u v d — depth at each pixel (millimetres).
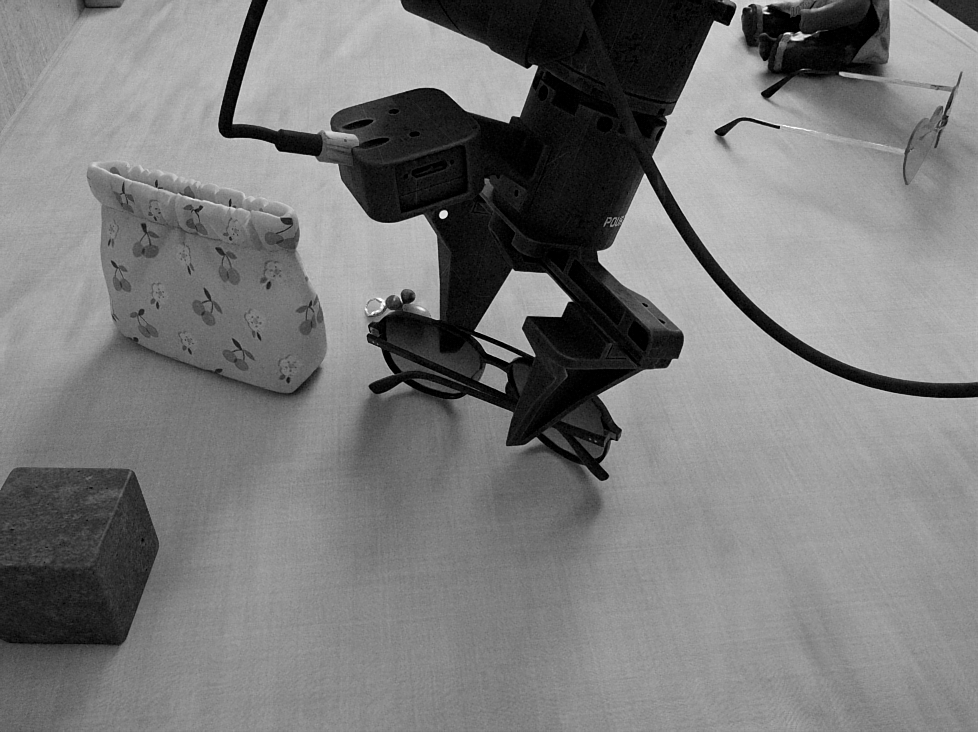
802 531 407
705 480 430
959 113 762
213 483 424
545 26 326
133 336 498
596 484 427
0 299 535
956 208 637
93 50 842
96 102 753
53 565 325
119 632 351
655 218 620
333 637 361
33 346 501
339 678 347
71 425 453
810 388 484
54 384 477
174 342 479
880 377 267
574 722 335
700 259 286
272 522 406
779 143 713
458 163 321
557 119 342
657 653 358
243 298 443
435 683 346
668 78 332
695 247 287
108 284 490
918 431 459
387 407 467
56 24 846
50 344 503
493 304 539
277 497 418
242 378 475
